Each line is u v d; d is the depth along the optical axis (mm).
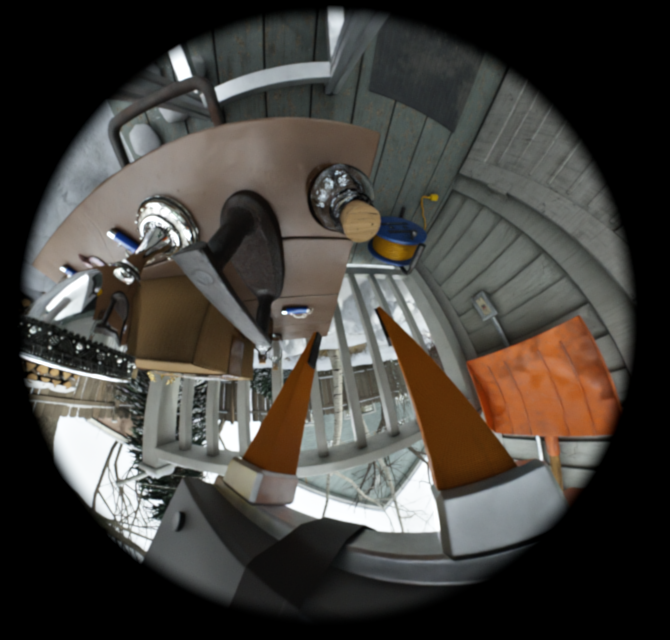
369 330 517
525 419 150
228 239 63
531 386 161
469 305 465
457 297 522
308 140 58
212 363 121
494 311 326
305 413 57
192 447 237
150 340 81
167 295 111
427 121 168
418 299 681
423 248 355
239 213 76
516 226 193
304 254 157
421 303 661
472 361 374
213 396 322
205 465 183
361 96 135
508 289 279
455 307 541
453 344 491
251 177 73
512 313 270
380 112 174
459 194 369
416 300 698
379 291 638
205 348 111
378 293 629
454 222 448
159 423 208
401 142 255
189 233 87
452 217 454
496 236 282
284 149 61
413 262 416
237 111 129
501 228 252
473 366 372
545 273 143
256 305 232
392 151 289
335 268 186
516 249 222
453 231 471
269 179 79
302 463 251
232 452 274
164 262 107
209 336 121
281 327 327
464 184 313
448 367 487
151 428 183
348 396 391
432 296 640
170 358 82
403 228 446
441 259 590
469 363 388
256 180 77
